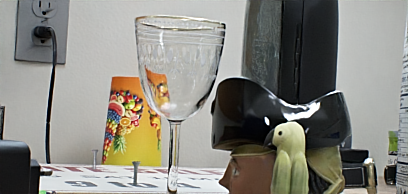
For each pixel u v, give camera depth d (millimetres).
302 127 406
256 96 422
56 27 1005
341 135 424
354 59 1221
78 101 1022
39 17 995
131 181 699
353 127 1218
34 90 996
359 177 767
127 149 913
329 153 431
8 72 982
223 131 437
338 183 435
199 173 838
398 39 1260
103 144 945
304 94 569
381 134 1242
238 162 437
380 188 947
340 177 443
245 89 429
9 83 983
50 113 920
